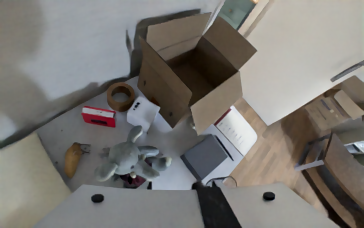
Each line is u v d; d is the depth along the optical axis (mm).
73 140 562
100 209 62
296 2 1046
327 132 2413
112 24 450
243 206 65
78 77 529
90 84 608
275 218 53
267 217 55
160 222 57
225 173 691
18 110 425
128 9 441
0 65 303
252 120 1891
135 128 504
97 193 75
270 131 1914
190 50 810
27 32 292
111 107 653
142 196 76
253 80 1756
